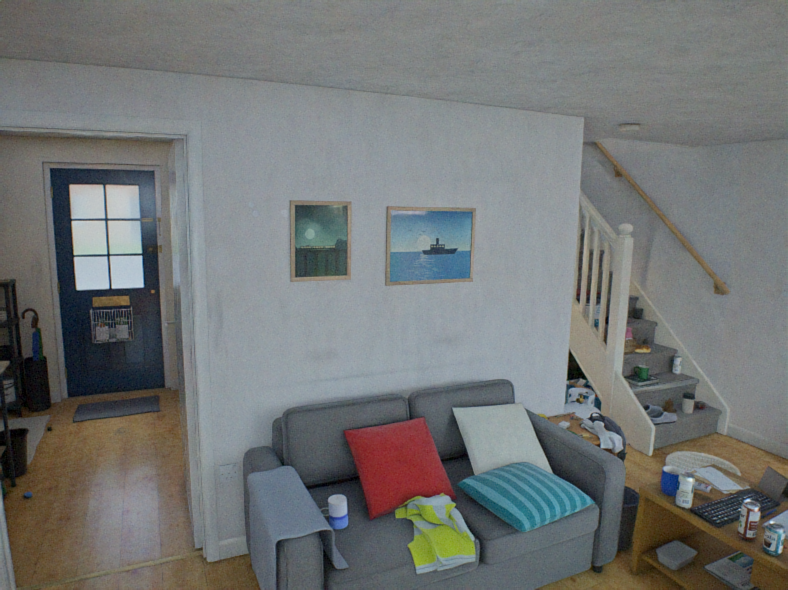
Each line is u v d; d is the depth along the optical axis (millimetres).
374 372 2777
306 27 1621
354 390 2745
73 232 4506
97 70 2063
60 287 4511
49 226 4406
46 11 1456
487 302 3004
